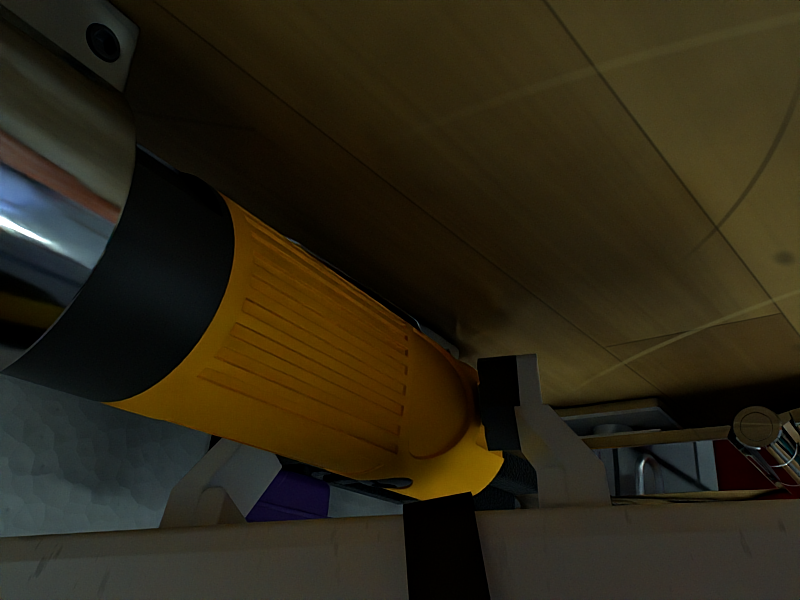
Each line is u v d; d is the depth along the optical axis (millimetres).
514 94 111
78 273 84
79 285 85
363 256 160
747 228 139
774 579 116
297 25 102
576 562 125
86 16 95
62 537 153
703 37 99
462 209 140
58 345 93
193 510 159
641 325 180
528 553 127
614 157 123
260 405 121
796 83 105
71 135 83
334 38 104
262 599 132
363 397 140
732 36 98
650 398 224
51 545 151
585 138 119
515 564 127
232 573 137
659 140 118
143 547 146
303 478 236
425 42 103
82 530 252
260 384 118
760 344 184
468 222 144
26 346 86
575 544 127
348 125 121
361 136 123
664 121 114
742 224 138
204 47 108
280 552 138
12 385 246
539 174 128
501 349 202
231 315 108
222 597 134
